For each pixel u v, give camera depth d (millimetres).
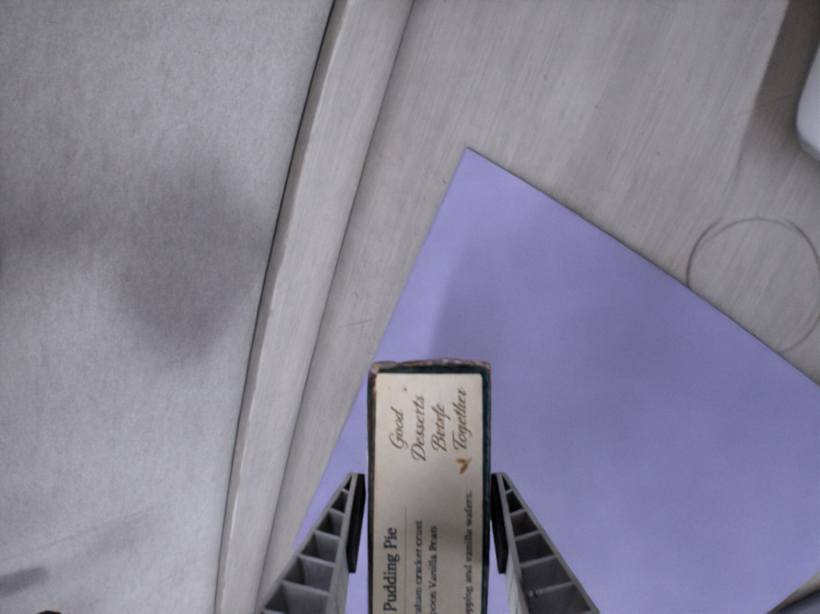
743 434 219
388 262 346
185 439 369
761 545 216
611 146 244
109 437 315
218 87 258
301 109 304
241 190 303
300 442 437
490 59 277
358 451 388
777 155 196
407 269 336
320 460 423
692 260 227
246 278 340
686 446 237
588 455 272
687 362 233
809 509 200
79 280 253
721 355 222
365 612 417
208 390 363
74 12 185
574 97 251
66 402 279
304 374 411
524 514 143
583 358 267
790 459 205
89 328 270
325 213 343
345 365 386
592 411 268
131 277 277
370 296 360
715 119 210
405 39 311
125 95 224
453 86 295
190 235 293
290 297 358
